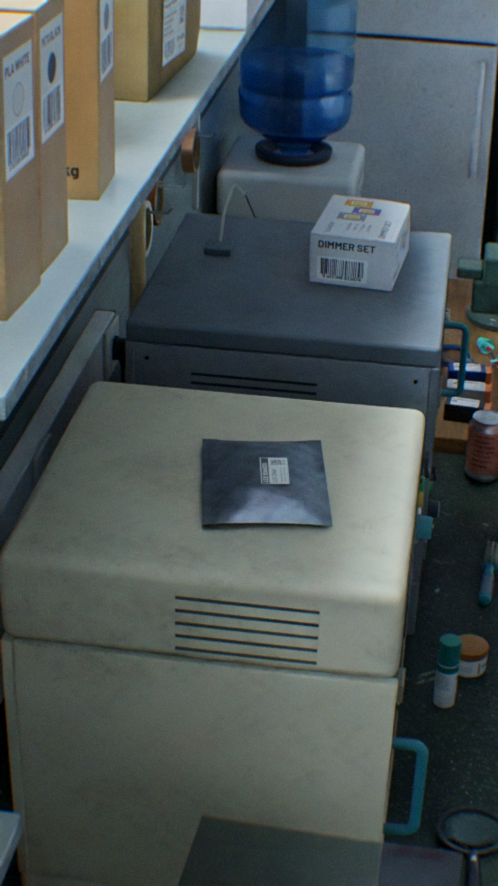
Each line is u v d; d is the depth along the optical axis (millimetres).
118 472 1655
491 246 3207
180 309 2118
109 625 1526
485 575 2380
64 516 1572
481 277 3187
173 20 1686
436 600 2346
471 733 2063
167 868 1667
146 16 1585
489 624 2293
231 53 1828
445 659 2075
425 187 4456
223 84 3767
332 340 2047
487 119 4336
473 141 4311
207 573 1490
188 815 1627
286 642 1505
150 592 1501
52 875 1699
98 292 2641
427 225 4507
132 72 1616
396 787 1962
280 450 1673
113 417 1767
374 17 4250
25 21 1068
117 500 1603
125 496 1611
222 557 1513
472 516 2570
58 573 1507
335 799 1588
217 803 1613
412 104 4349
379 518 1587
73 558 1506
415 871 1824
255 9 1996
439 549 2476
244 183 3558
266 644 1509
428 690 2146
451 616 2309
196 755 1587
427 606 2331
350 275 2199
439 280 2239
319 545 1538
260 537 1548
